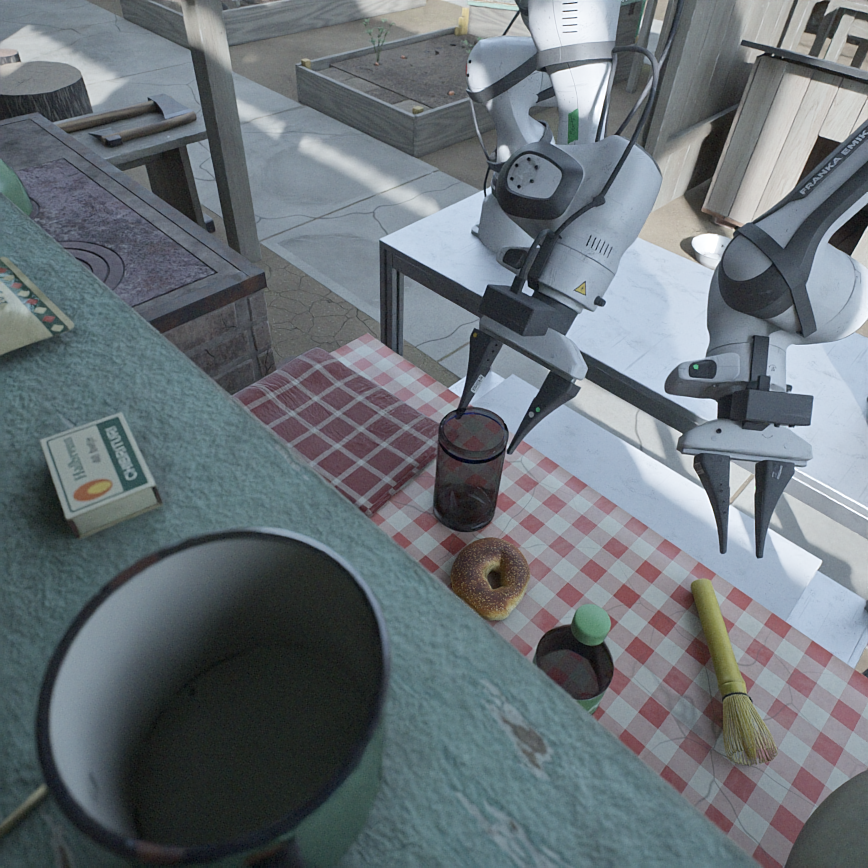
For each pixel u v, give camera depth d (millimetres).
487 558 807
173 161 2508
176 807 208
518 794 219
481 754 228
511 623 778
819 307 678
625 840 212
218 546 199
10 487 298
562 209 728
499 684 245
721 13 2561
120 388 347
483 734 232
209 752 219
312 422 985
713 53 2688
